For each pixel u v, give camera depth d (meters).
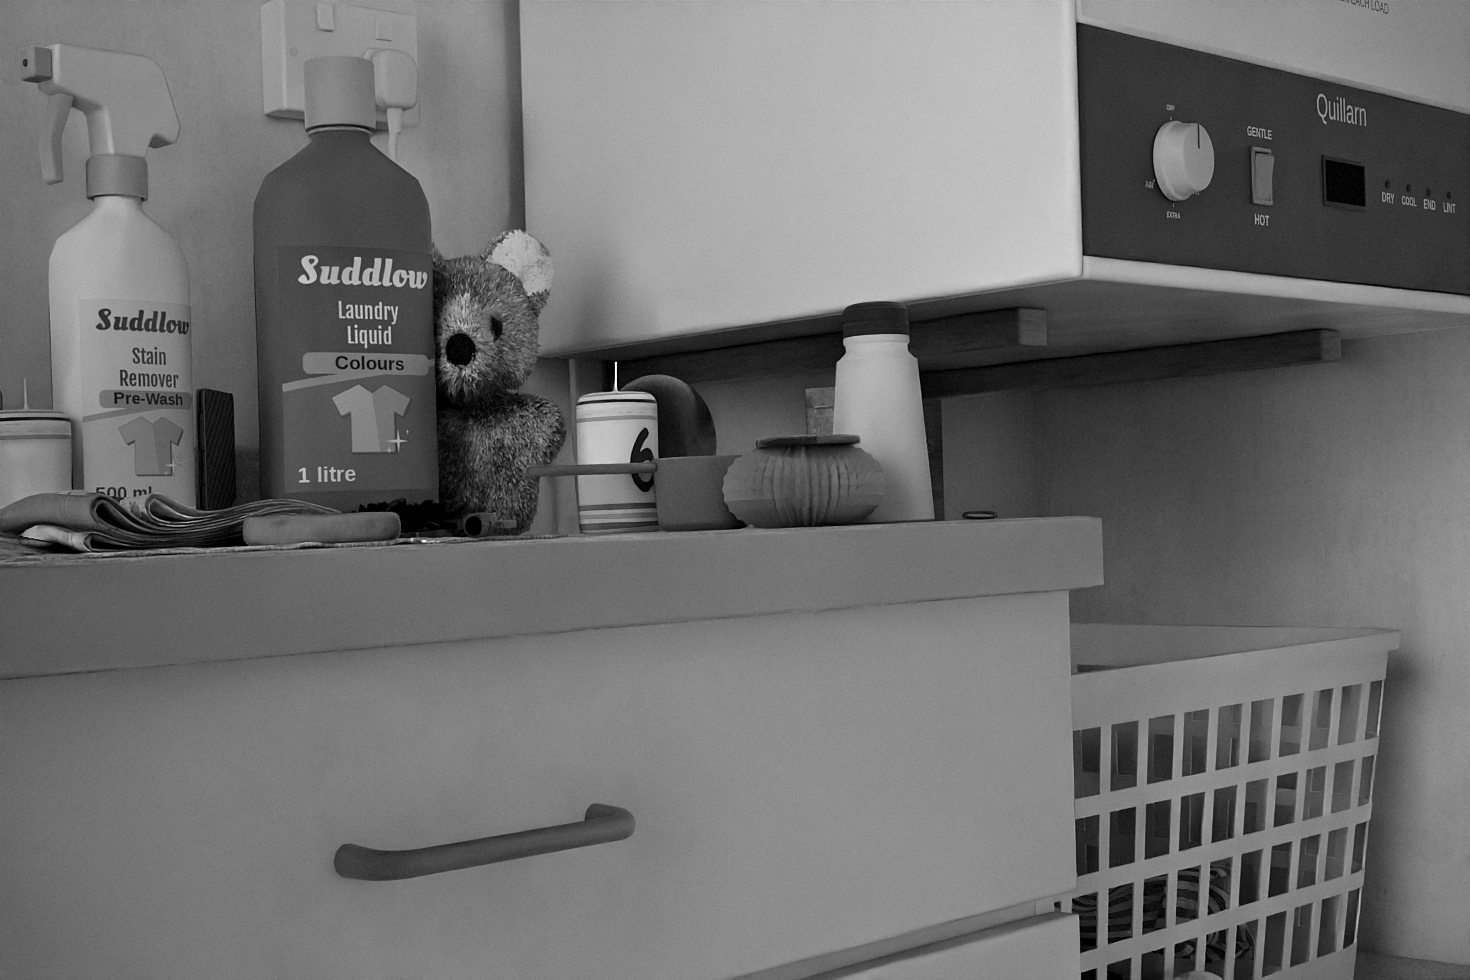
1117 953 1.347
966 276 1.206
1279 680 1.462
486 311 1.314
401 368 1.271
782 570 0.931
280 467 1.240
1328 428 1.758
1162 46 1.208
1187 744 1.746
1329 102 1.340
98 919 0.717
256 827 0.761
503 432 1.348
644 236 1.431
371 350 1.257
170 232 1.358
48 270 1.298
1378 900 1.732
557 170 1.506
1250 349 1.603
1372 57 1.382
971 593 1.025
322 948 0.780
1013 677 1.077
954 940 1.055
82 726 0.714
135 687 0.728
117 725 0.723
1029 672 1.086
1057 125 1.152
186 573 0.722
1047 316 1.373
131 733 0.727
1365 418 1.731
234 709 0.756
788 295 1.322
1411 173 1.416
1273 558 1.802
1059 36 1.149
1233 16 1.262
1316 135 1.329
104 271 1.154
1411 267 1.414
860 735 0.993
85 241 1.154
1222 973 1.644
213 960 0.748
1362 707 1.550
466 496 1.363
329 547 0.820
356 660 0.793
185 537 0.845
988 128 1.190
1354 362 1.738
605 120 1.462
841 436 1.040
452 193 1.519
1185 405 1.869
